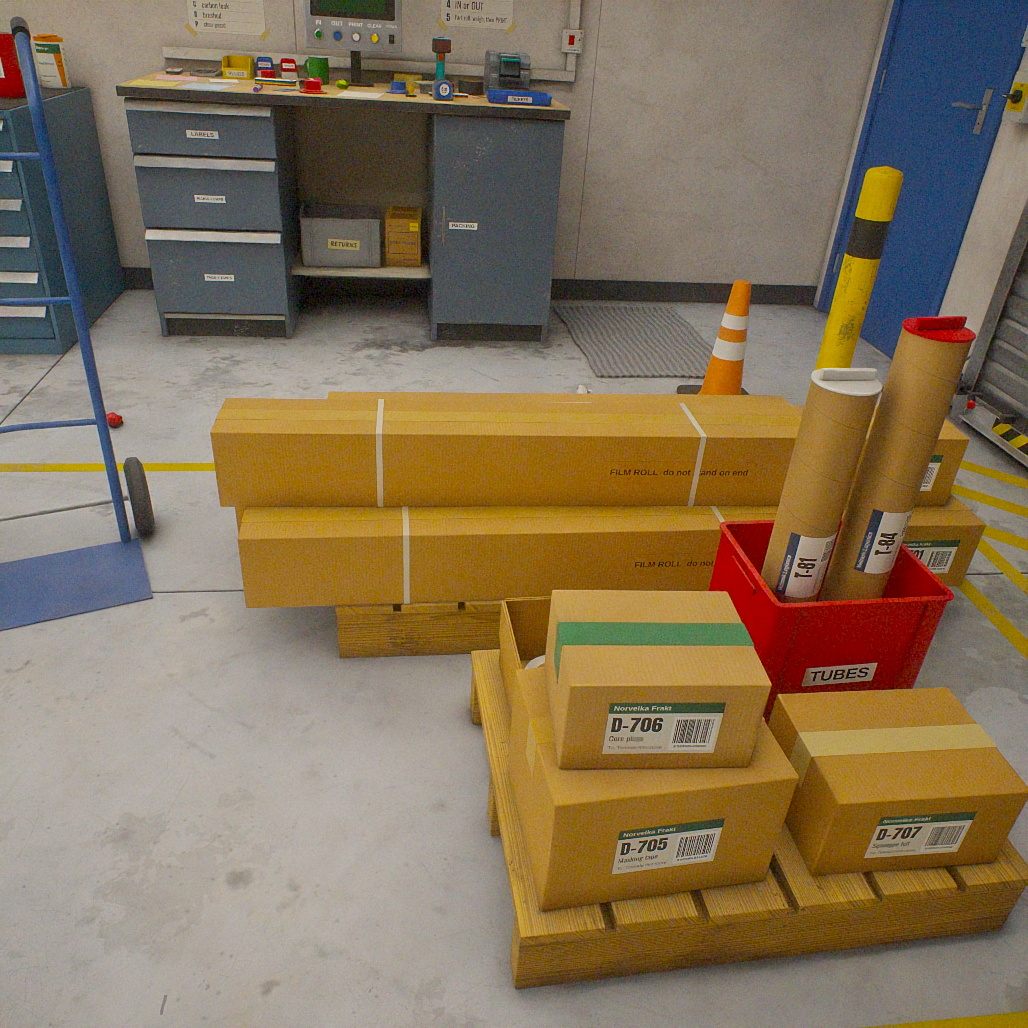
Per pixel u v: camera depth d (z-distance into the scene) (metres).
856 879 1.256
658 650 1.108
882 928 1.297
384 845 1.425
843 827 1.204
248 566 1.667
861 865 1.257
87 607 1.908
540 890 1.176
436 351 3.463
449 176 3.213
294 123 3.636
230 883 1.347
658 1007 1.219
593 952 1.208
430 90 3.295
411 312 3.878
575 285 4.170
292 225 3.564
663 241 4.115
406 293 4.090
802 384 3.392
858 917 1.270
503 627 1.527
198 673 1.755
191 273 3.283
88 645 1.808
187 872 1.359
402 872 1.383
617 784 1.103
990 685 1.874
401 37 3.253
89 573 2.015
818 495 1.330
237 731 1.624
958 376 1.266
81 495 2.331
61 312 3.175
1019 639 2.024
